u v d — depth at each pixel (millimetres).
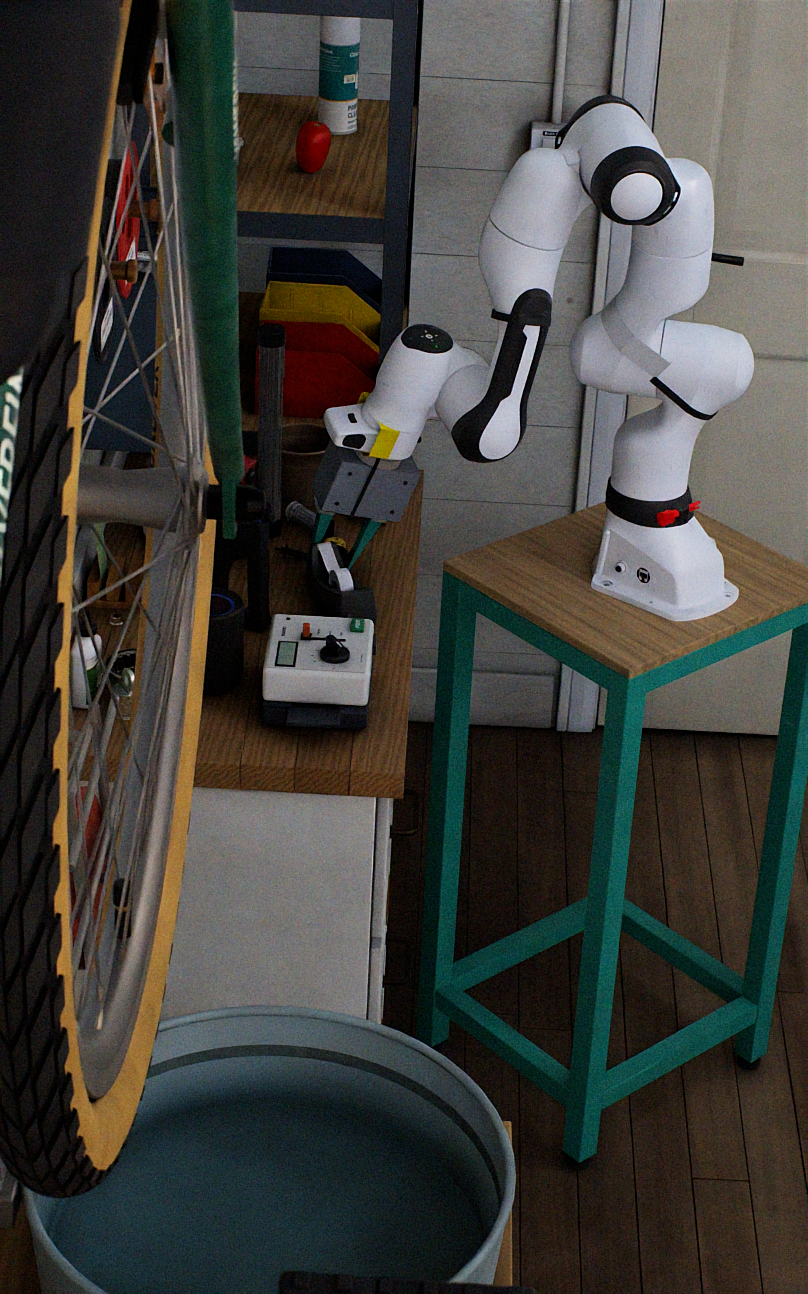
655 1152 3836
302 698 3138
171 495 1183
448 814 3782
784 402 4568
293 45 4262
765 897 3856
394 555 3592
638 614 3480
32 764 889
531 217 3195
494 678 4856
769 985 3940
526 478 4655
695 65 4258
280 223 3677
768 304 4471
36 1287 2316
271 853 3165
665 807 4687
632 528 3497
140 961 1320
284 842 3156
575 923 4134
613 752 3423
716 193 4383
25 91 424
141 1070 1276
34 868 910
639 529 3491
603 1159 3817
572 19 4225
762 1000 3945
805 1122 3914
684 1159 3825
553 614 3469
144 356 3320
